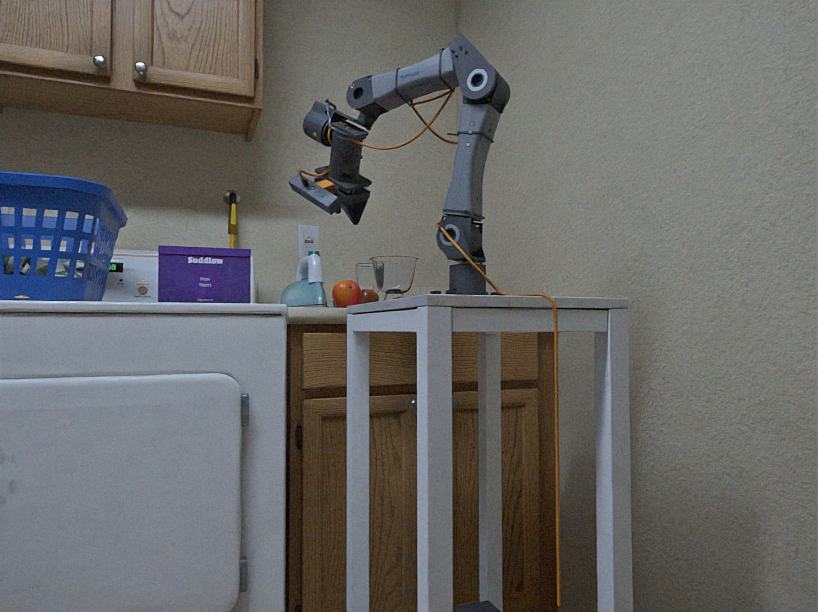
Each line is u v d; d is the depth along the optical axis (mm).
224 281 1115
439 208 2100
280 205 1889
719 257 1068
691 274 1127
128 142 1728
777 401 959
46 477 944
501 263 1816
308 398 1291
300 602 1269
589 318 826
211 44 1522
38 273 1051
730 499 1040
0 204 1008
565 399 1499
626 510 835
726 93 1058
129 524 986
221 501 1043
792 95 941
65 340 986
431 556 726
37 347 971
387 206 2026
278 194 1887
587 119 1429
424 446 737
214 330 1076
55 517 946
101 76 1424
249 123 1739
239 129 1801
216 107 1622
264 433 1103
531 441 1476
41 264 1067
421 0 2103
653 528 1212
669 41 1185
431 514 728
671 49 1180
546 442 1518
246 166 1853
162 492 1007
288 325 1316
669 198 1181
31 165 1634
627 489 837
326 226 1943
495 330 771
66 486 954
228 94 1535
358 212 1224
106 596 969
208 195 1807
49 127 1654
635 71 1276
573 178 1478
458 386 1429
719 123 1071
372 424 1331
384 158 2028
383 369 1336
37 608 933
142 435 998
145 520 995
